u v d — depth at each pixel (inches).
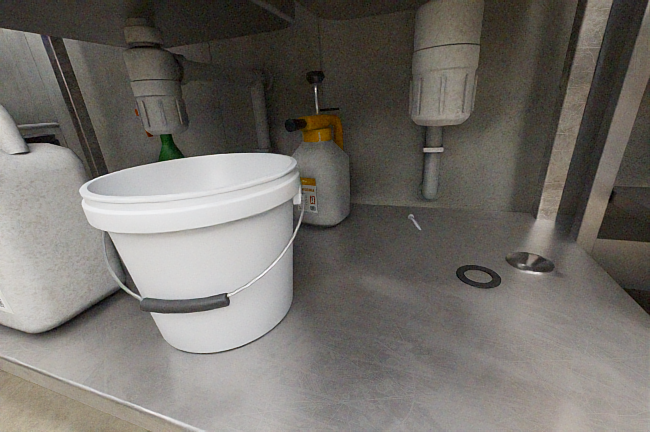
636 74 19.41
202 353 12.63
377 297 15.53
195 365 12.05
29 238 13.10
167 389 11.08
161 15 17.43
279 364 11.86
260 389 10.85
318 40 28.51
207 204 9.42
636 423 9.02
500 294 15.17
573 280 15.92
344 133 31.09
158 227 9.22
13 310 13.52
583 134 24.53
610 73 22.58
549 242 20.05
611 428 8.93
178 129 19.98
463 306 14.47
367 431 9.25
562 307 14.00
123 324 14.69
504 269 17.30
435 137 26.35
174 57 21.13
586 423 9.10
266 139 32.28
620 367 10.84
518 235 21.29
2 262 12.59
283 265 13.27
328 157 22.63
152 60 17.95
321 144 23.01
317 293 16.16
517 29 23.39
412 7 18.87
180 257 10.22
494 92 25.45
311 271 18.33
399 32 26.07
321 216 24.00
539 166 26.43
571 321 13.13
